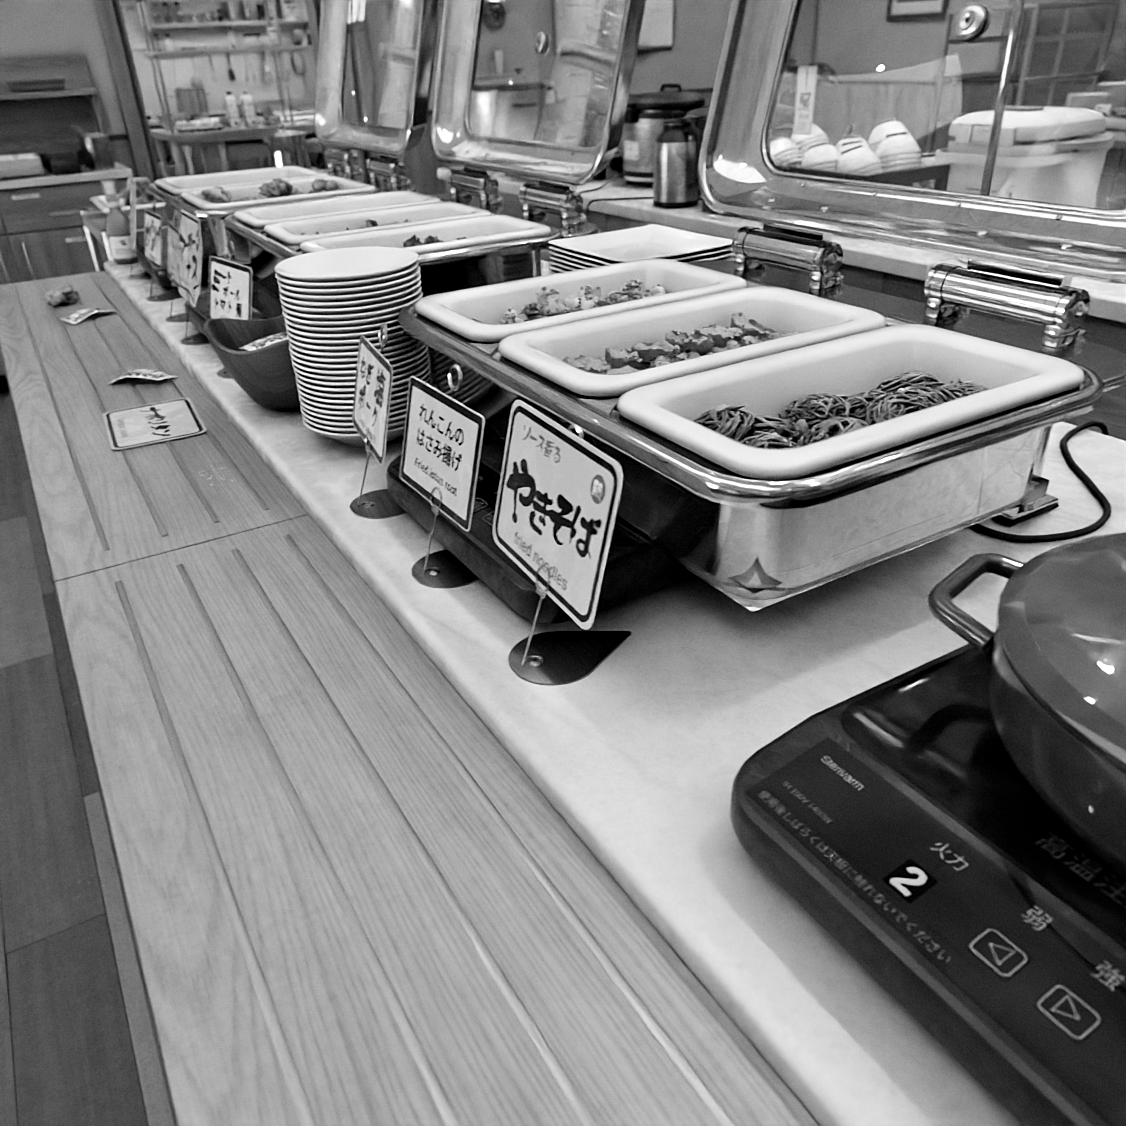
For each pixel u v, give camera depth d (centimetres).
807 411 68.7
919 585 73.1
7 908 156.0
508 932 48.6
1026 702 41.5
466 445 70.2
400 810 56.5
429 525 80.6
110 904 155.8
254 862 53.5
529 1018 44.0
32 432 118.4
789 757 49.4
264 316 135.9
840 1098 38.4
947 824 44.1
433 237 130.0
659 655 66.3
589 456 57.1
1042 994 36.9
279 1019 44.7
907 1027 40.9
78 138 395.1
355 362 95.7
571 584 59.7
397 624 75.1
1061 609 44.2
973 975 38.1
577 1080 41.5
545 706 61.8
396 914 49.9
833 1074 39.2
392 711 65.2
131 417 121.0
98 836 169.7
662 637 68.3
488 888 51.2
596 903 50.0
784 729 58.7
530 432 64.0
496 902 50.3
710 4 550.8
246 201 164.5
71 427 119.4
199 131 648.0
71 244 389.9
